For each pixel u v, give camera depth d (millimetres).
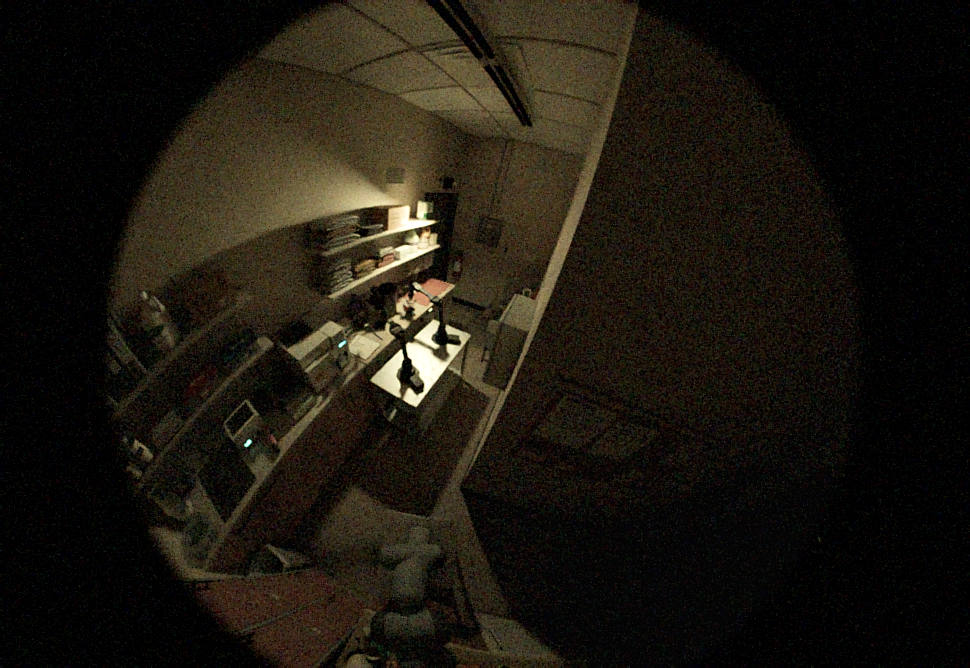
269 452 845
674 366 450
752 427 406
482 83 751
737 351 335
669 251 314
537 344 573
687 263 307
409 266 2160
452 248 3581
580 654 452
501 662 311
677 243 296
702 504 674
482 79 698
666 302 376
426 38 296
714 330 347
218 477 577
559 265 514
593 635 672
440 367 1917
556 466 924
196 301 396
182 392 383
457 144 2140
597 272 407
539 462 951
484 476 1355
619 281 399
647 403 552
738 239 214
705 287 312
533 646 455
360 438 1929
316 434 1207
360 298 2004
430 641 198
